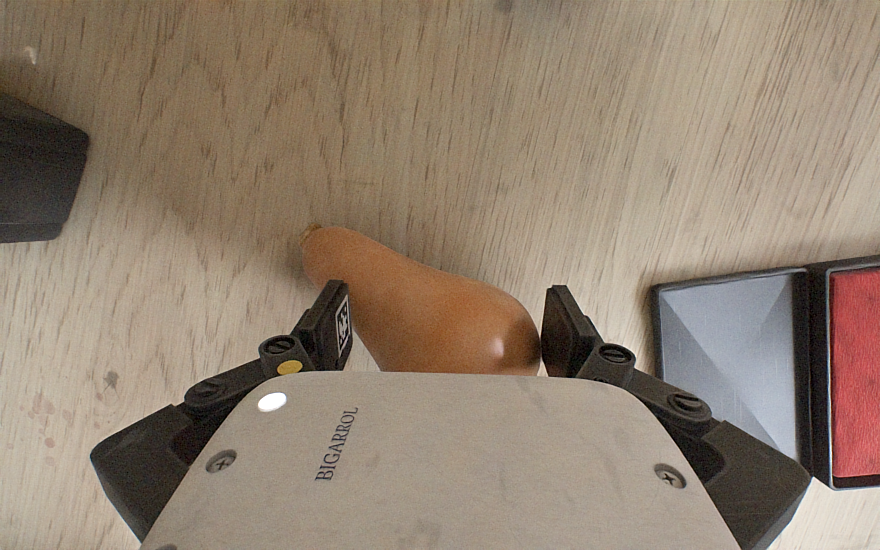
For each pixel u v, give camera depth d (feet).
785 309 0.663
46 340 0.719
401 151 0.656
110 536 0.771
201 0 0.632
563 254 0.671
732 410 0.690
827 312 0.619
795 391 0.681
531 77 0.634
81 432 0.742
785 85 0.625
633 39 0.622
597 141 0.645
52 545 0.777
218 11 0.634
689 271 0.669
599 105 0.637
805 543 0.731
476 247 0.674
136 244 0.690
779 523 0.284
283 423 0.275
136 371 0.723
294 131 0.656
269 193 0.671
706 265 0.667
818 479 0.679
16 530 0.775
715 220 0.657
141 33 0.642
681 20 0.617
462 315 0.498
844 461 0.659
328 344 0.456
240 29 0.637
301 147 0.659
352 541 0.195
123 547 0.774
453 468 0.235
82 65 0.651
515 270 0.677
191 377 0.721
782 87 0.626
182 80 0.650
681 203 0.654
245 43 0.639
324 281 0.582
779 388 0.682
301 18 0.632
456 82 0.638
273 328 0.704
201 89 0.651
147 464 0.307
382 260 0.569
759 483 0.299
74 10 0.640
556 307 0.487
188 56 0.644
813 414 0.668
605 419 0.284
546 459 0.245
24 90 0.659
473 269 0.679
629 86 0.632
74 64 0.651
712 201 0.653
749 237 0.659
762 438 0.695
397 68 0.638
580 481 0.231
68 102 0.660
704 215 0.656
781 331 0.668
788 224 0.654
